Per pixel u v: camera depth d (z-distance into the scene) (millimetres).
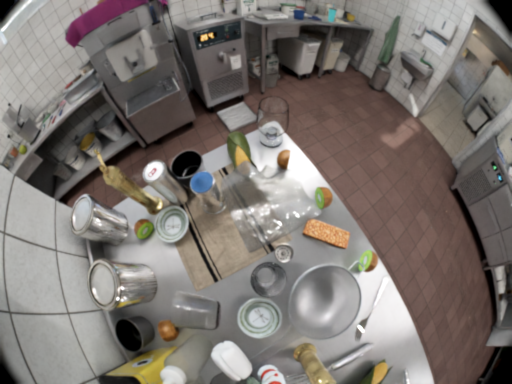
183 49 1320
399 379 192
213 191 359
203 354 294
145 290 313
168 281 371
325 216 425
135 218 440
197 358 289
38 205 215
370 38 1694
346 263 373
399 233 1206
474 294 725
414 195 1342
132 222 435
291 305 319
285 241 404
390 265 1105
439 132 1743
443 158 1530
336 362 256
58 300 170
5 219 104
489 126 695
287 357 288
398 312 299
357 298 290
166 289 362
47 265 186
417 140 1645
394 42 1366
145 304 343
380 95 2009
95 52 615
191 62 1306
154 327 318
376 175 1447
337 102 1882
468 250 990
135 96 1073
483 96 1234
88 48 557
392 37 1322
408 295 969
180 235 403
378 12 1235
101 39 506
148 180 323
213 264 387
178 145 1663
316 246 396
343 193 1387
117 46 664
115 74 842
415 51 1207
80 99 840
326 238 388
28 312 81
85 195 313
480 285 735
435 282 957
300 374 250
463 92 2575
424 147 1599
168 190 362
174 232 412
